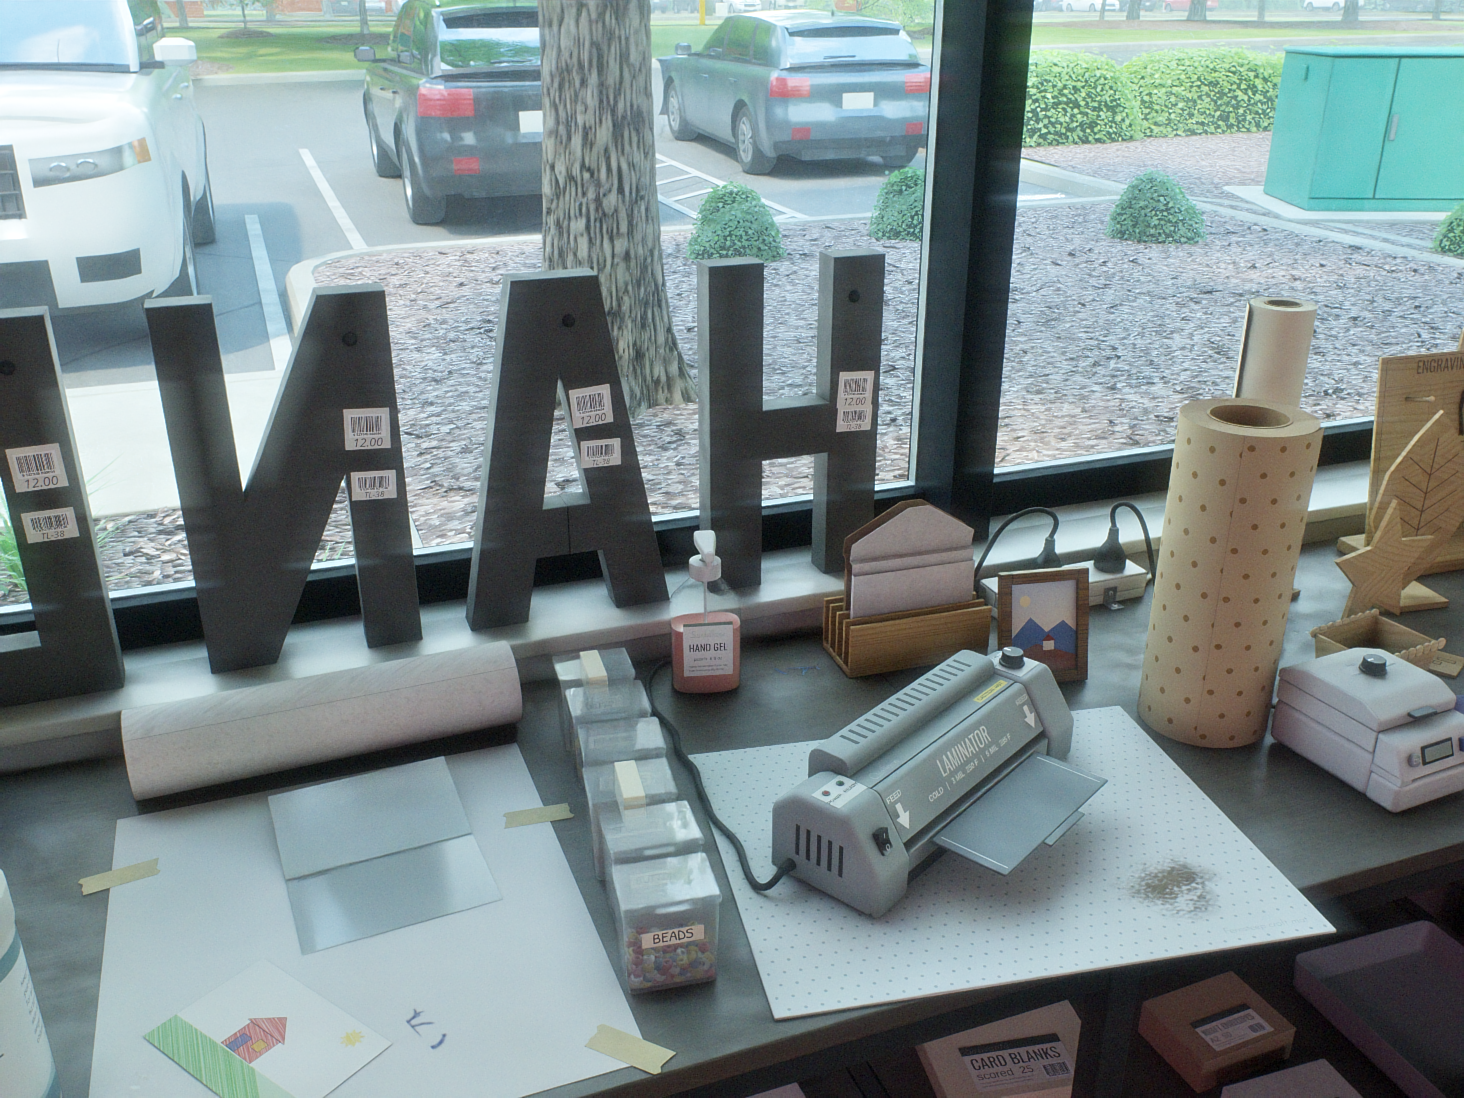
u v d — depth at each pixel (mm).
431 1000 944
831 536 1523
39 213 5845
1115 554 1564
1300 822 1150
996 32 1387
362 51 11559
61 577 1224
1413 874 1141
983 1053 1614
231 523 1262
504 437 1331
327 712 1200
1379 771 1160
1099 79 13478
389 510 1315
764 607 1471
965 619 1413
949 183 1494
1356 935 1865
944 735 1120
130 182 5997
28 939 1007
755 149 12414
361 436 1276
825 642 1454
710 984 961
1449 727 1166
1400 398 1644
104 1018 928
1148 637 1295
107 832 1137
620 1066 886
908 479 1696
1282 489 1157
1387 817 1157
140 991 953
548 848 1114
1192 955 1068
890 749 1098
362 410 1267
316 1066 885
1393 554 1450
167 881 1072
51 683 1257
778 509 1601
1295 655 1444
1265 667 1238
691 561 1323
